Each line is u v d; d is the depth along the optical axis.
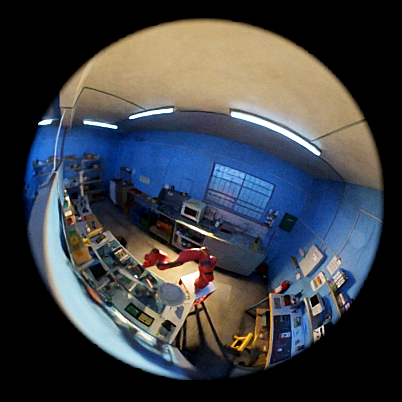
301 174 1.641
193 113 1.197
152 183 2.907
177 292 0.537
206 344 0.448
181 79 0.474
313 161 0.949
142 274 0.899
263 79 0.283
